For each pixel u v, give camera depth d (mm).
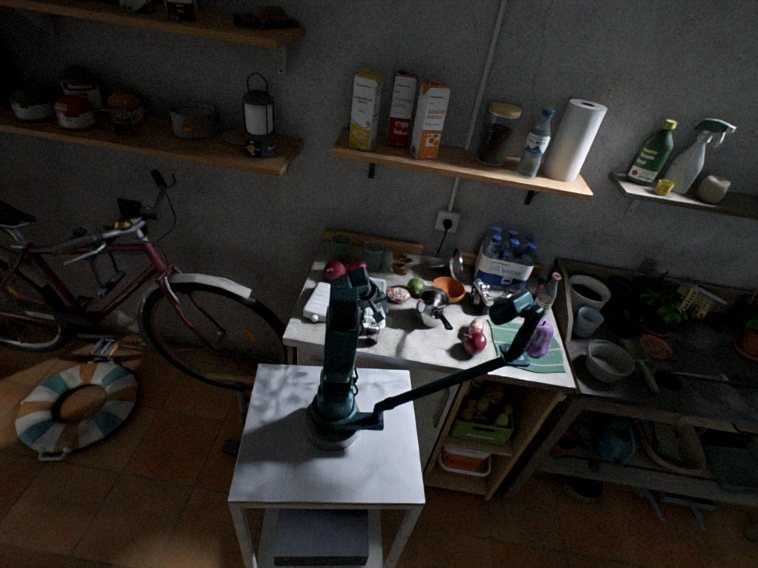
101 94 1490
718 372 1443
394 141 1361
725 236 1540
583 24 1188
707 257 1604
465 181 1534
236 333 2228
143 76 1431
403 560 1622
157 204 1448
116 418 1888
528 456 1655
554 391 1351
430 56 1287
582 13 1172
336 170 1571
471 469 1828
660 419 1400
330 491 963
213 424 1973
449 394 1332
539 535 1757
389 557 1242
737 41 1168
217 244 1860
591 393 1299
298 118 1460
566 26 1196
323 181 1607
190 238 1857
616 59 1232
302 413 1114
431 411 1459
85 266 2046
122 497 1673
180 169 1645
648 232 1571
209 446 1886
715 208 1303
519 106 1347
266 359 2314
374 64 1323
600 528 1810
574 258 1685
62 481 1691
